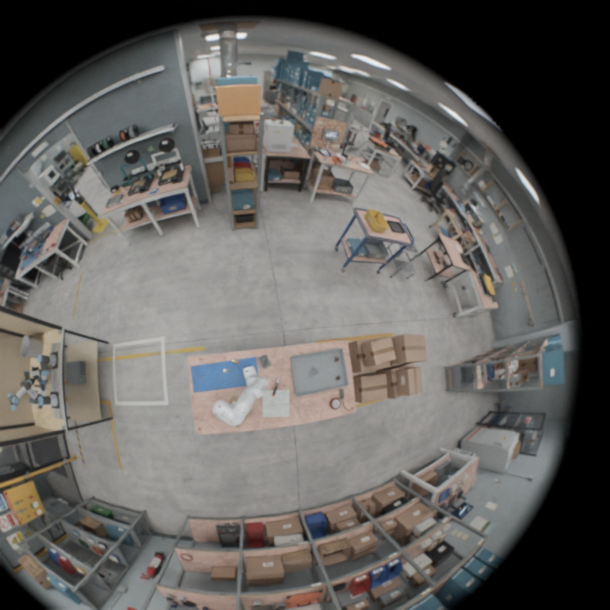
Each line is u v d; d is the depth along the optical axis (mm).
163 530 1869
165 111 913
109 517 1648
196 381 1404
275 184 2789
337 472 2049
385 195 2866
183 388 2230
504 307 1916
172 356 2291
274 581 963
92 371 2027
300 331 2339
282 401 1383
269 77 2919
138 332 2340
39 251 1794
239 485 2036
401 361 1653
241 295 2412
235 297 2408
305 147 2029
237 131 1091
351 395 1388
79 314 2395
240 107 840
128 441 2106
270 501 1994
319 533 1709
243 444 2126
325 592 657
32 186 844
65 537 944
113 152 1218
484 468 1150
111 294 2437
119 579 701
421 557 584
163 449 2103
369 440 2110
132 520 1672
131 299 2417
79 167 3069
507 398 1813
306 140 1907
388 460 2048
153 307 2394
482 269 2315
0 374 865
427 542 637
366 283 2458
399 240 1651
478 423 1951
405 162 3424
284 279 2450
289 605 583
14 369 1094
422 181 2679
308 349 1446
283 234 2575
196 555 1240
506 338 1953
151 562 1141
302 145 2105
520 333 1433
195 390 1393
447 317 2398
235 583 1034
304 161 2258
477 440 1566
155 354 2292
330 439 2127
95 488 1941
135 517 1761
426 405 2162
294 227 2601
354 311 2385
